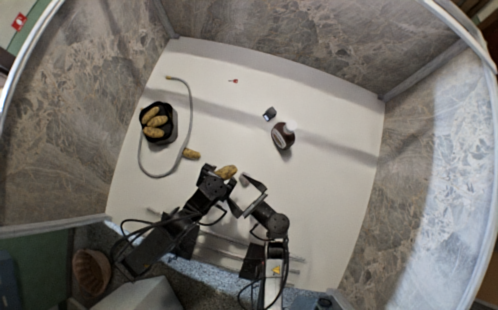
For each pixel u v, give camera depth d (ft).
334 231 3.138
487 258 0.654
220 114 3.375
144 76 3.301
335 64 3.136
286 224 1.860
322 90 3.430
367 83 3.253
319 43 2.783
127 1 2.027
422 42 1.762
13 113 1.039
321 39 2.678
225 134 3.335
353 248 3.094
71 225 2.164
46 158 1.660
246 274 2.977
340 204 3.192
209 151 3.302
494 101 0.868
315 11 2.179
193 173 3.260
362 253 2.775
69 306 4.704
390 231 2.318
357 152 3.296
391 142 2.959
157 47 3.310
